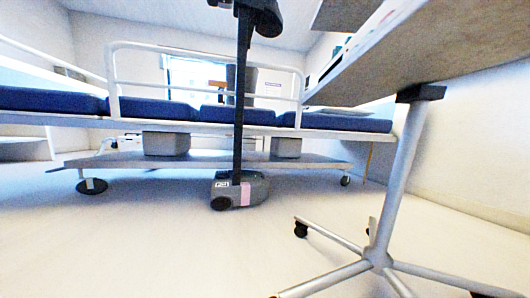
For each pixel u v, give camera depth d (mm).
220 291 340
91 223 559
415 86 269
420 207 834
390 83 262
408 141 294
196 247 467
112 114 589
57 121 603
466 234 602
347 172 1626
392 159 1177
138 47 564
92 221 571
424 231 609
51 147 1488
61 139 1997
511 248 531
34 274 358
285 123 812
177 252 444
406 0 124
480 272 424
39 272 364
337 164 1056
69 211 631
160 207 700
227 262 417
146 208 685
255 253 454
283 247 484
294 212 713
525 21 121
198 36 2370
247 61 648
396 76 233
